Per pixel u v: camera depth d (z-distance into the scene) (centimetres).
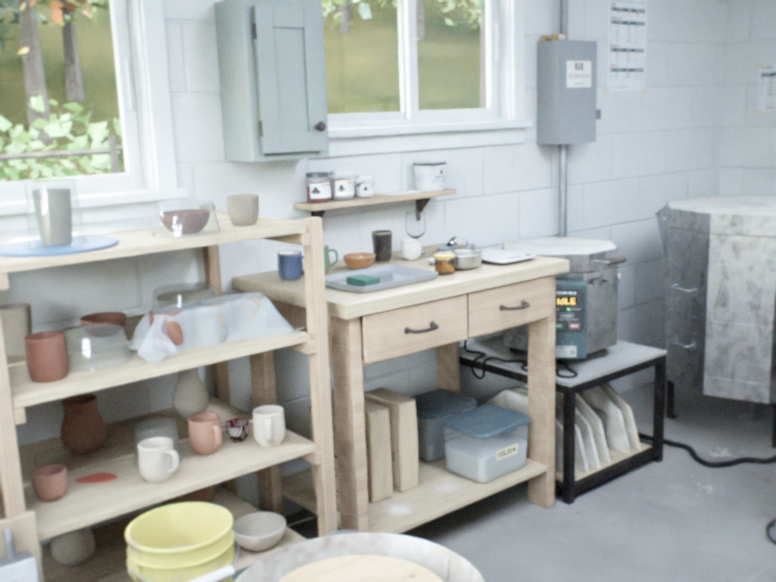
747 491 305.9
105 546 240.3
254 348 211.9
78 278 241.6
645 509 295.0
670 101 407.8
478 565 262.5
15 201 230.1
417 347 245.8
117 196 240.8
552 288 283.1
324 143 264.3
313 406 228.0
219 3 253.1
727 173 439.9
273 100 251.1
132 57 247.7
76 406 223.3
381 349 237.4
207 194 263.0
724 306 337.0
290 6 252.7
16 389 184.1
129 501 198.1
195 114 257.0
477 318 259.7
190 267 262.8
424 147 313.5
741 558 261.3
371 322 233.9
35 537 180.8
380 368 316.4
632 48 384.0
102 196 238.4
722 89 434.5
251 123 249.9
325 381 225.8
